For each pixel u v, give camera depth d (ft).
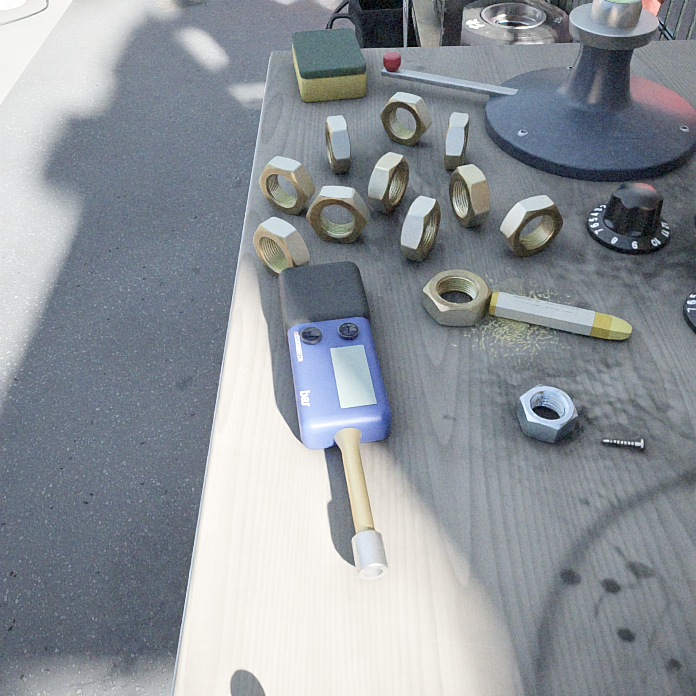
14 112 8.089
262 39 9.359
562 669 1.016
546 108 2.003
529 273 1.628
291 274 1.499
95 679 3.715
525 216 1.576
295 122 2.140
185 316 5.647
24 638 3.873
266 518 1.197
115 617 3.945
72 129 7.787
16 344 5.466
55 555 4.216
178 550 4.222
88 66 8.894
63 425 4.901
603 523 1.178
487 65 2.384
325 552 1.151
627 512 1.191
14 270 6.097
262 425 1.336
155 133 7.688
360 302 1.436
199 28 9.656
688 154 1.924
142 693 3.661
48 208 6.737
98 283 5.953
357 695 0.998
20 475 4.619
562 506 1.202
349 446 1.227
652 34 1.821
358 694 0.998
